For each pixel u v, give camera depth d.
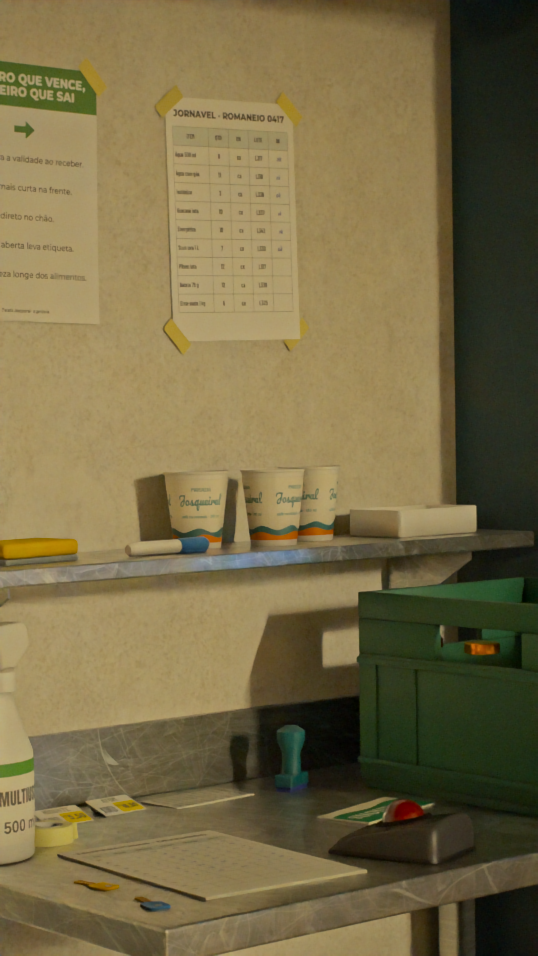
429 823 2.232
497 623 2.486
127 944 2.008
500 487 2.921
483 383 2.936
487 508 2.941
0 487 2.520
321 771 2.802
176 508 2.598
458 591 2.761
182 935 1.976
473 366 2.949
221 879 2.152
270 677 2.786
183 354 2.679
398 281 2.907
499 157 2.894
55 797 2.563
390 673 2.630
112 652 2.627
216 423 2.718
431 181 2.940
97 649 2.613
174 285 2.668
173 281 2.667
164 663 2.678
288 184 2.778
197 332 2.693
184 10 2.668
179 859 2.253
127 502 2.635
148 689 2.663
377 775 2.656
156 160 2.648
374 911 2.125
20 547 2.379
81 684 2.600
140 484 2.647
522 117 2.859
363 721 2.672
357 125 2.852
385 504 2.903
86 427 2.594
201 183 2.690
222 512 2.608
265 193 2.755
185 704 2.700
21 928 2.556
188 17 2.672
